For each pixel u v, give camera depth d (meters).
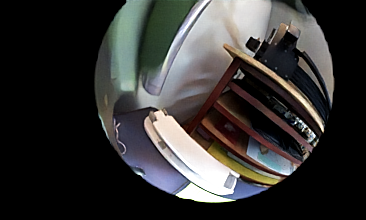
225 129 0.588
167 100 0.502
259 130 0.428
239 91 0.402
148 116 0.183
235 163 0.503
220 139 0.476
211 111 0.713
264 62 0.338
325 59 0.669
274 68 0.321
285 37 0.258
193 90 0.715
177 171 0.116
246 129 0.388
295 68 0.289
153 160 0.107
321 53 0.719
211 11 0.333
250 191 0.091
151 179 0.057
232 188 0.098
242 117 0.502
